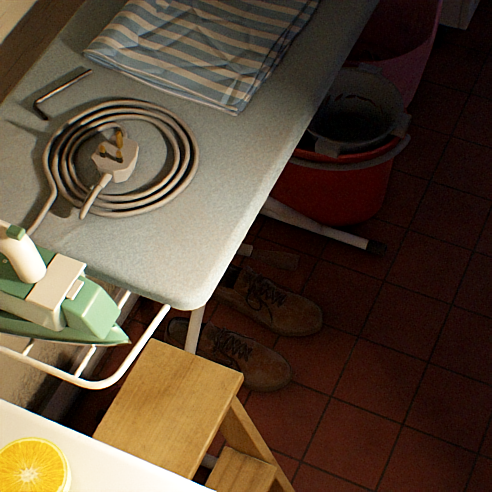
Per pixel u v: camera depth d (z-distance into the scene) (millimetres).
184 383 1562
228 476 1705
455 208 2300
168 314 2161
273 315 2097
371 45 2611
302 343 2107
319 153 2056
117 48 1346
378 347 2094
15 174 1242
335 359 2081
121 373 1096
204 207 1201
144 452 1497
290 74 1327
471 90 2515
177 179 1221
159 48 1355
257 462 1718
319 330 2124
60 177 1237
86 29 1392
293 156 2089
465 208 2299
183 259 1158
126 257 1162
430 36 2273
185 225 1187
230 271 2176
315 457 1956
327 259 2230
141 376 1572
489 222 2273
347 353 2089
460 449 1955
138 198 1209
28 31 1474
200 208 1201
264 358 2031
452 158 2387
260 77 1317
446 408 2007
